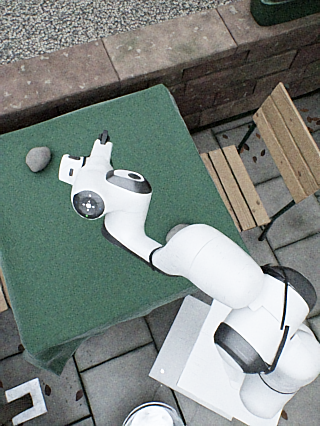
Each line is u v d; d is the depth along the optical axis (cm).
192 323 196.6
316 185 139.4
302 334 71.1
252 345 65.0
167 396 185.6
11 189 139.4
